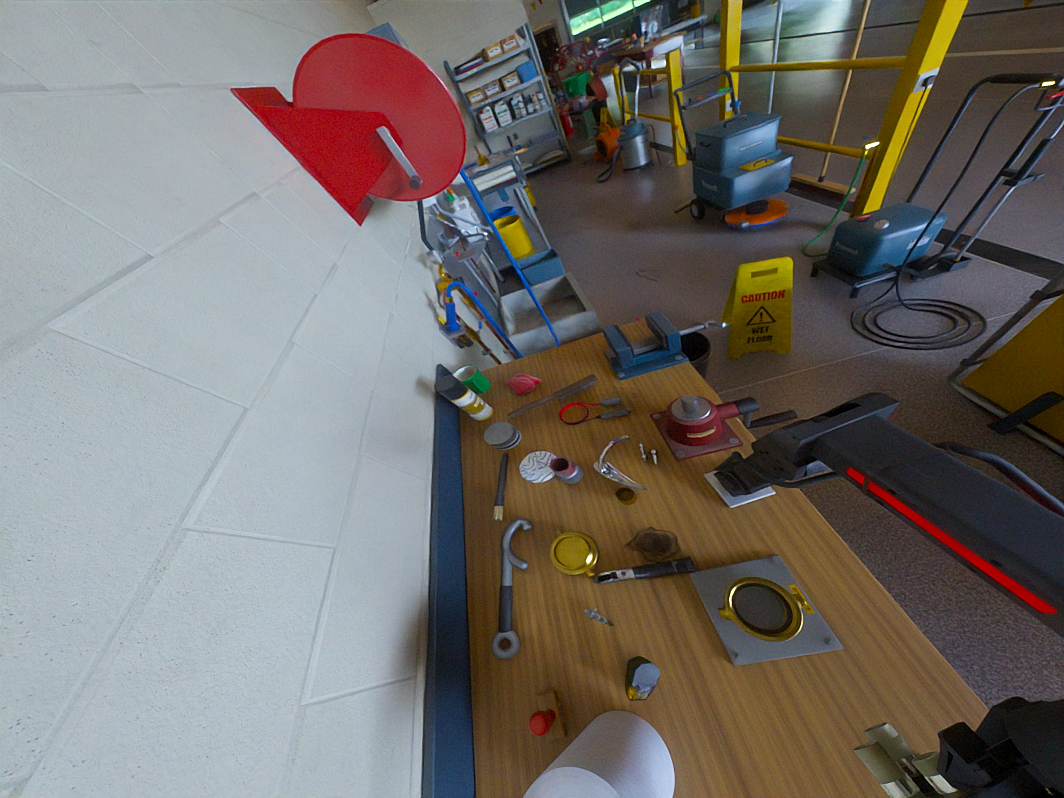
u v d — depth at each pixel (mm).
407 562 627
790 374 1770
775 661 503
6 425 292
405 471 746
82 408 338
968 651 988
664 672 532
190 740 302
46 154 411
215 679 334
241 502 426
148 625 311
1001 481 1221
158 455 374
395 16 4402
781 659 503
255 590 397
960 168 2469
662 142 4946
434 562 672
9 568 262
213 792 300
